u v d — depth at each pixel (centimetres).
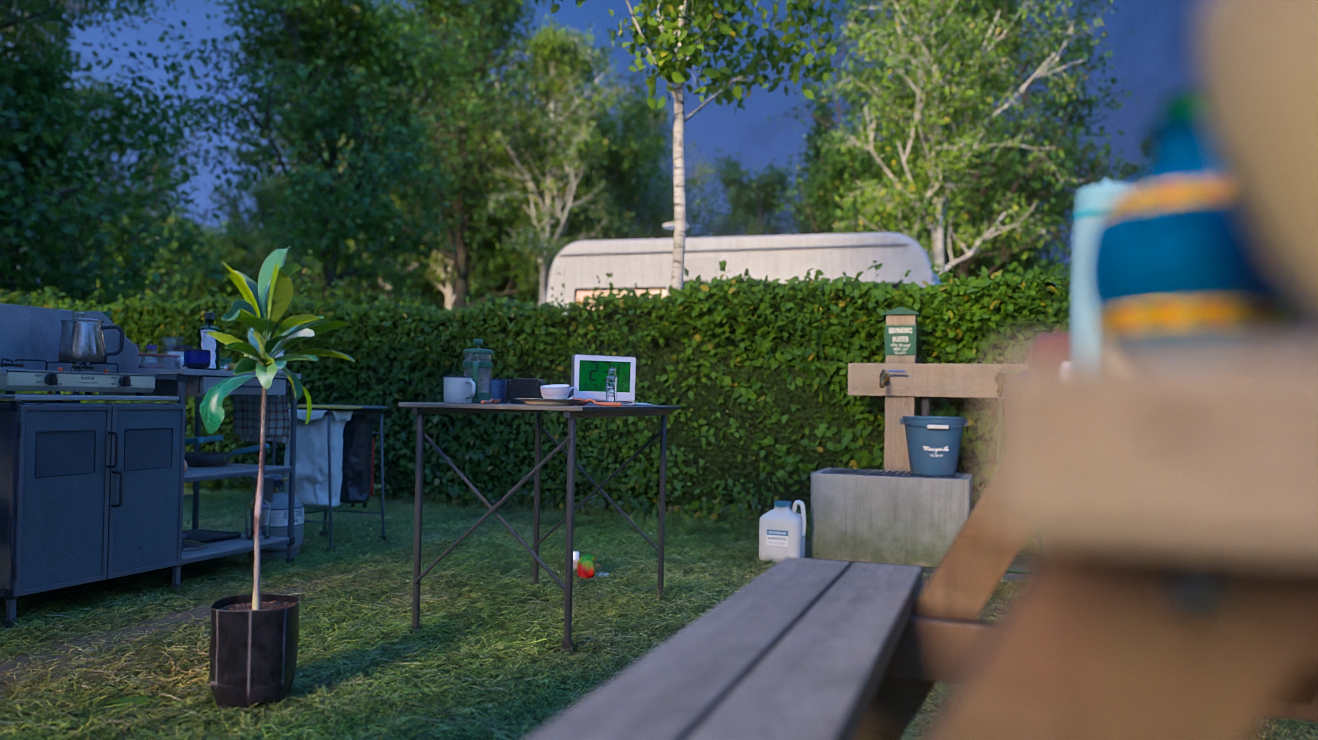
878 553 446.6
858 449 527.9
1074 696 36.3
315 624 309.6
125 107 1294.4
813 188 2687.9
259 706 227.0
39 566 304.2
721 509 594.1
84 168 1242.5
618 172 3506.8
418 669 257.1
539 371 591.9
